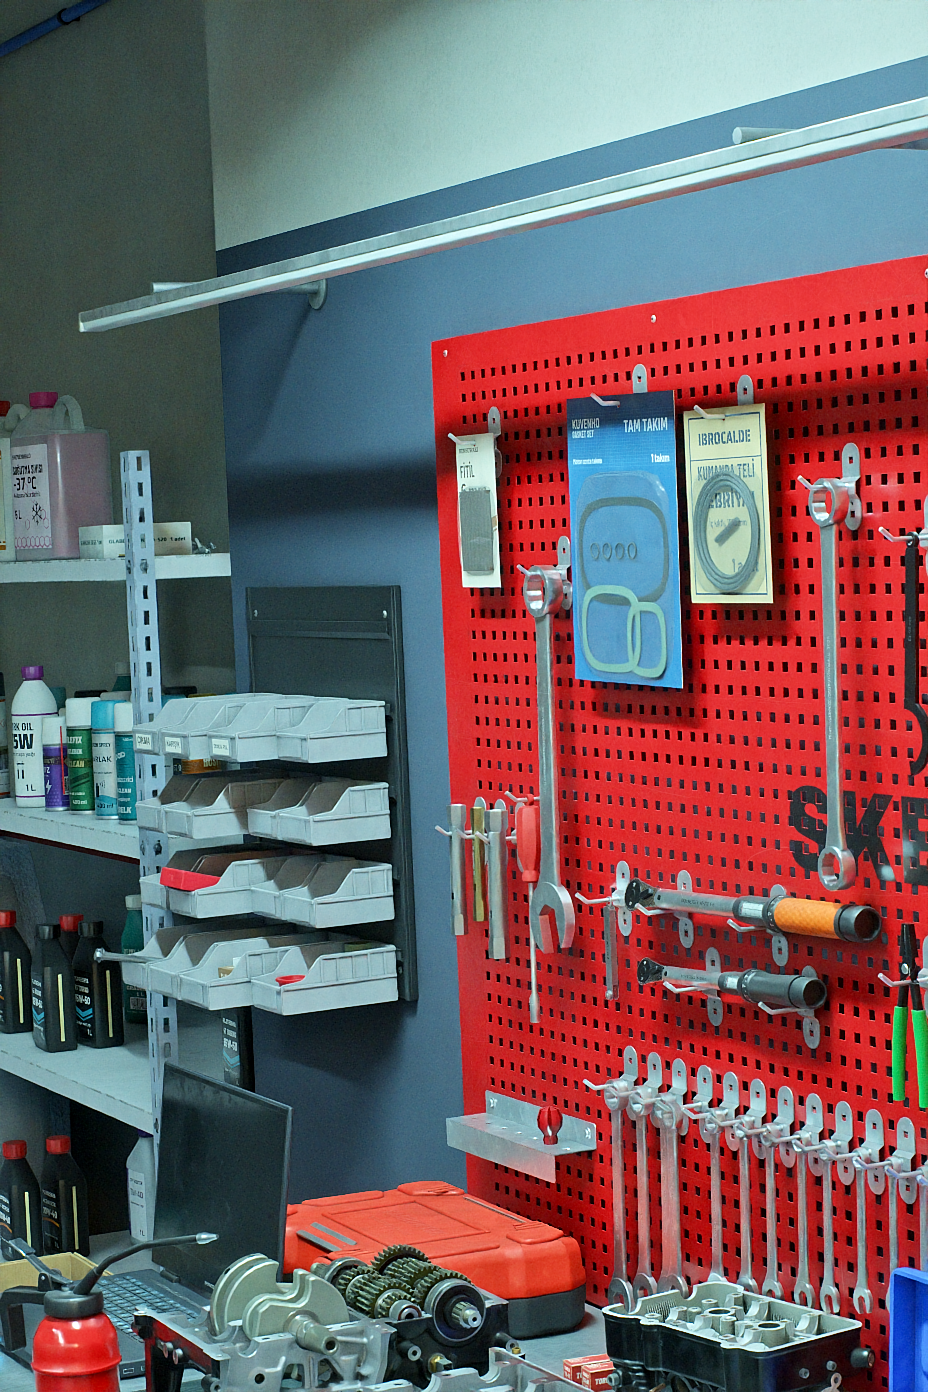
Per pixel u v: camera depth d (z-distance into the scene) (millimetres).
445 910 3979
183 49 5598
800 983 3098
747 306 3168
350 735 4037
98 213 6052
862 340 3044
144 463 4590
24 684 5285
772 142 2714
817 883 3118
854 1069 3078
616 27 3440
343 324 4149
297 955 4117
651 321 3345
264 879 4237
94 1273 3194
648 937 3437
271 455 4399
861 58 3014
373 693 4109
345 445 4168
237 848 4449
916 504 2979
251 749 4096
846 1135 3095
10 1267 4155
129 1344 3437
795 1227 3197
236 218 4460
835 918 3016
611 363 3430
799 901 3093
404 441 4001
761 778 3202
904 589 3006
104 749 4962
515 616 3751
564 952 3619
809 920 3058
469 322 3812
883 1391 3067
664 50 3350
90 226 6098
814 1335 3102
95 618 6216
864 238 3030
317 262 3609
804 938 3146
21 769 5274
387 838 4098
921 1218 2947
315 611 4265
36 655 6565
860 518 3004
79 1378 3184
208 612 5661
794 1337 3079
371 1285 3126
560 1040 3642
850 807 3054
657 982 3364
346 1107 4306
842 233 3064
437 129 3858
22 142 6437
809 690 3109
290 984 4006
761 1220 3257
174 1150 3751
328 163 4159
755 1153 3257
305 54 4205
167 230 5725
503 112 3696
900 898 2986
